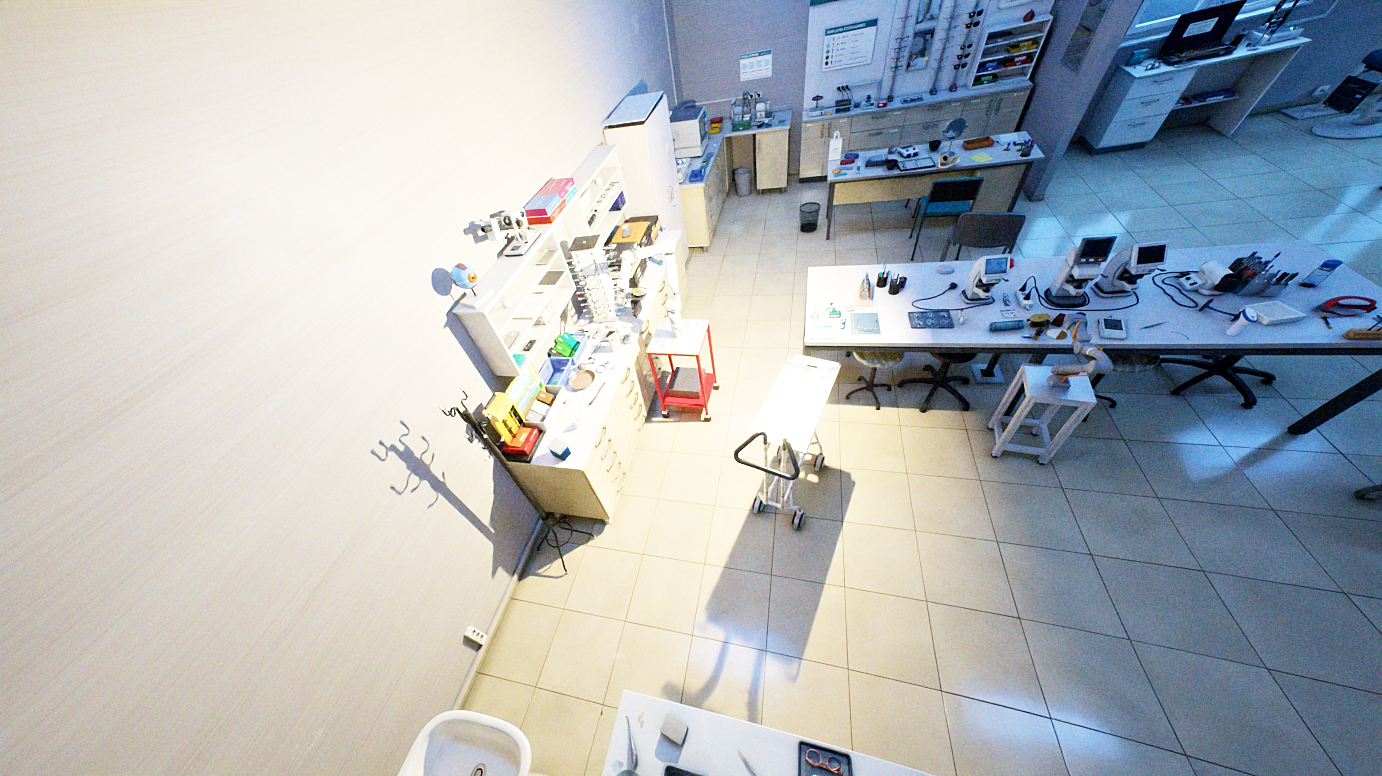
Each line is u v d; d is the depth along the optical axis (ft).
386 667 7.258
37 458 4.009
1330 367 10.912
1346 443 9.749
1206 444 10.105
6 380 3.865
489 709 8.902
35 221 3.957
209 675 5.151
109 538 4.384
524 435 9.476
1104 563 8.837
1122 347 9.214
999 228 13.026
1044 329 9.761
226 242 5.016
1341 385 10.588
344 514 6.404
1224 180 16.214
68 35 4.129
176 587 4.824
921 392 12.288
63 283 4.074
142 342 4.478
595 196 12.112
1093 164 18.505
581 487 9.892
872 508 10.291
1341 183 15.015
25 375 3.934
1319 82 17.818
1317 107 17.747
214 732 5.257
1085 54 15.156
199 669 5.067
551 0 10.696
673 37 19.755
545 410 9.949
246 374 5.225
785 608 9.174
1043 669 7.903
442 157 7.741
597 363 11.214
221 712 5.291
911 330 10.437
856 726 7.763
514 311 8.832
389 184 6.806
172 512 4.742
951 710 7.715
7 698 4.035
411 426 7.393
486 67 8.689
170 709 4.899
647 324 12.657
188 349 4.768
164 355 4.614
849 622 8.814
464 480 8.649
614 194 13.333
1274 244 10.288
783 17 18.865
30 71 3.963
